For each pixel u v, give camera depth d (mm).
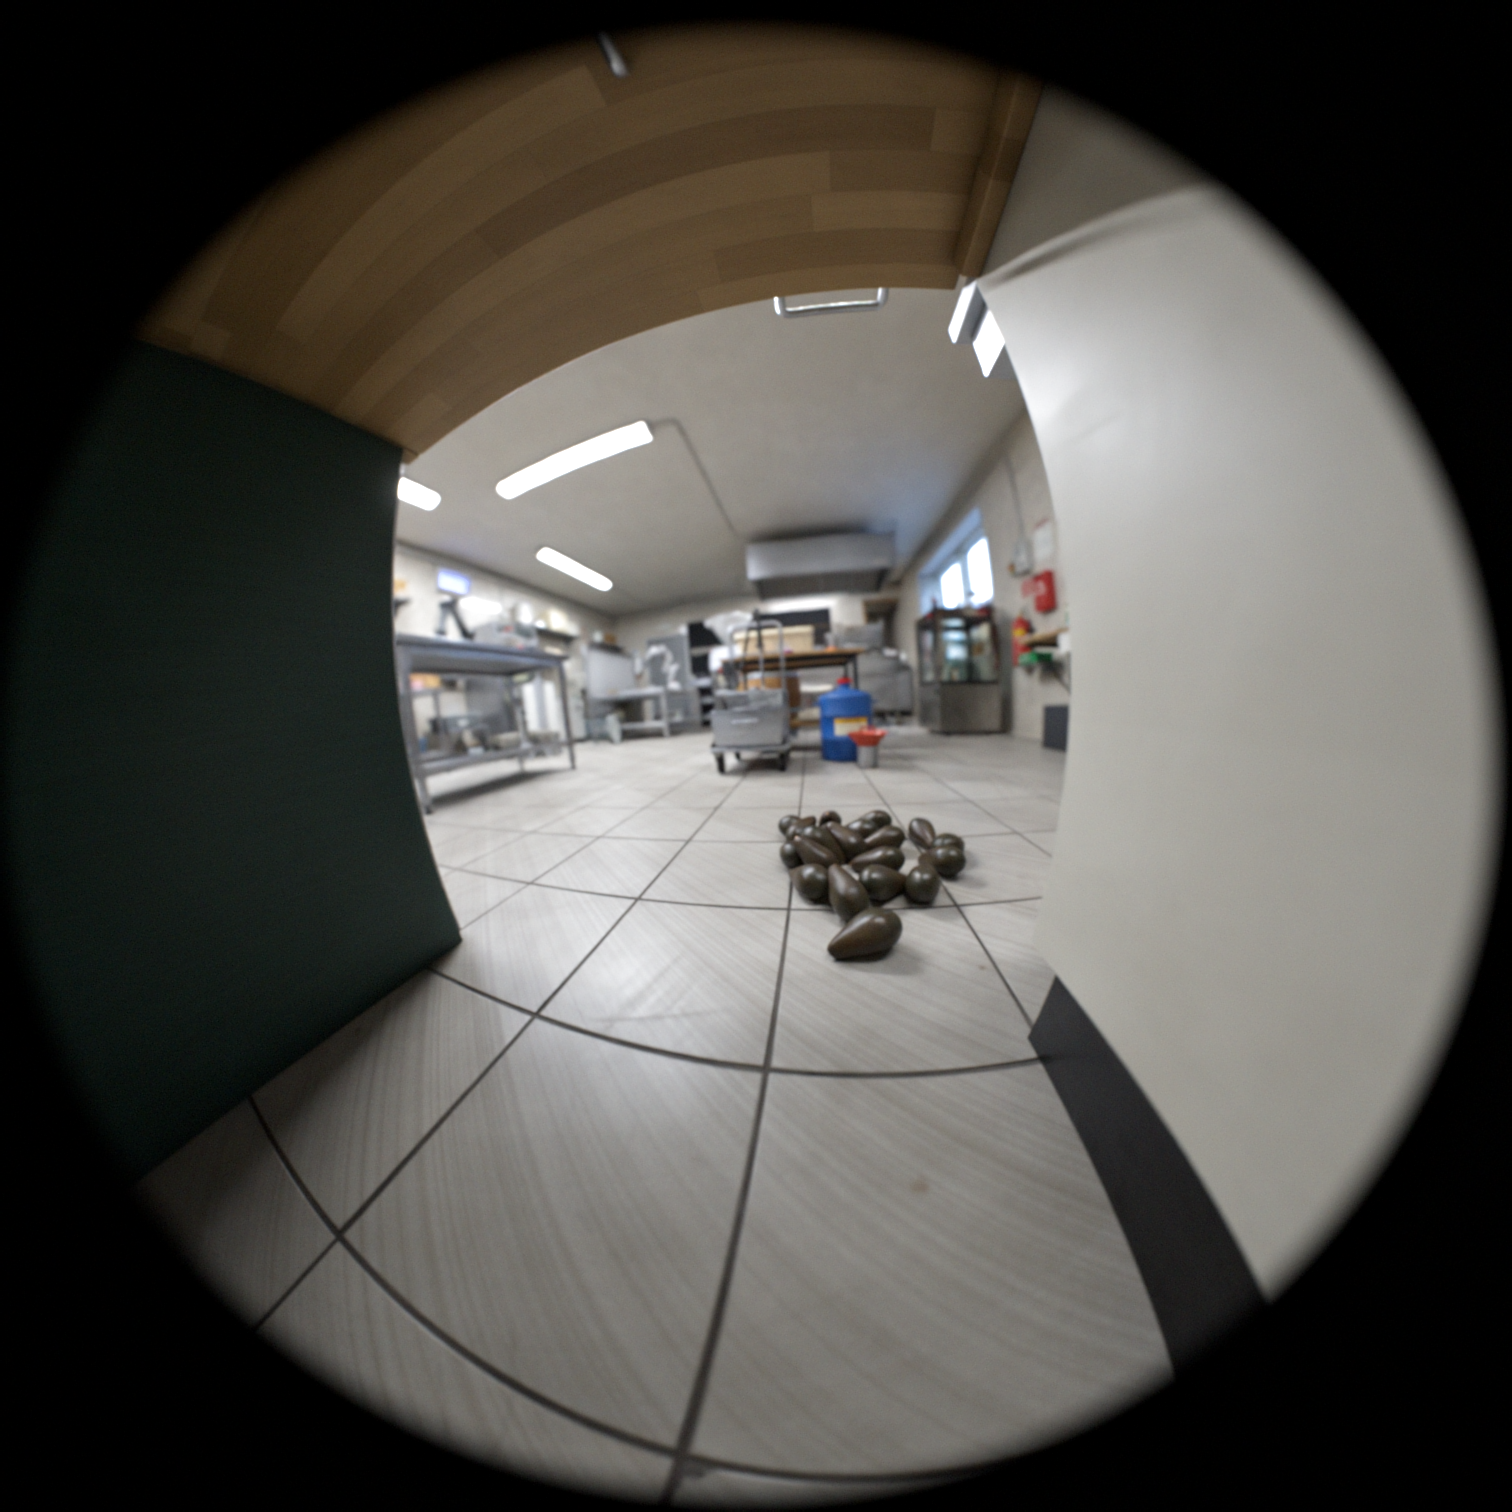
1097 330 77
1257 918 68
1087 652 199
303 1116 112
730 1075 266
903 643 5960
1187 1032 88
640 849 862
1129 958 149
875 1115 209
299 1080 143
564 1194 143
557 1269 87
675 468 2474
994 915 454
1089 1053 159
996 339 179
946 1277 75
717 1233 126
